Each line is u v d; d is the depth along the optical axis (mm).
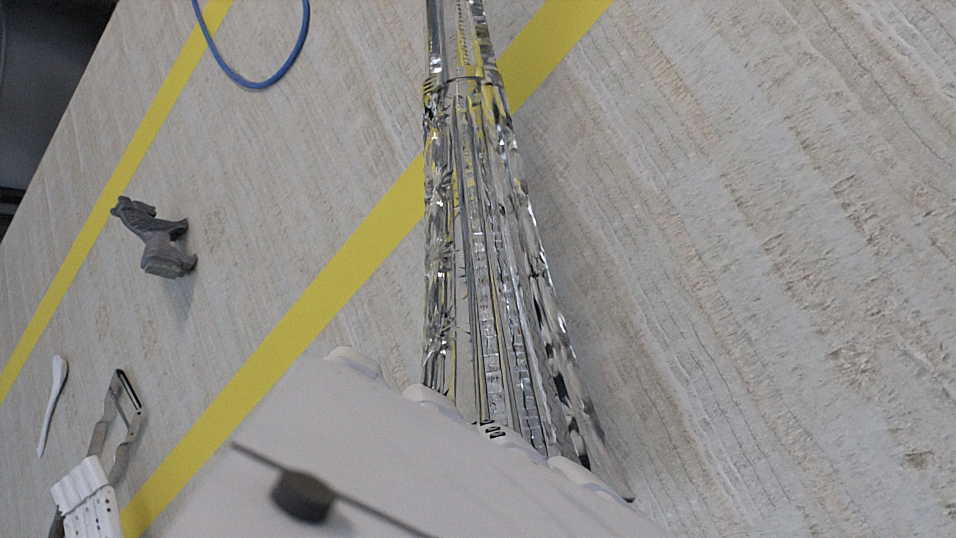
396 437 73
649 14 391
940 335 291
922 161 301
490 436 163
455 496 66
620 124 396
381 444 69
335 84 567
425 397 157
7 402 980
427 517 58
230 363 629
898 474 296
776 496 326
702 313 356
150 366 724
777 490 326
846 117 321
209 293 663
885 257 306
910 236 301
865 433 305
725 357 347
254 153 635
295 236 584
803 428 321
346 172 548
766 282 337
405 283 495
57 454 855
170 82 751
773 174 340
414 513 58
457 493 67
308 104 588
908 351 298
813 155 329
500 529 64
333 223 553
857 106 319
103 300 810
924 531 288
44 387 900
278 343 585
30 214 988
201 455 646
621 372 382
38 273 949
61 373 844
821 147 327
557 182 420
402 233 502
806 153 331
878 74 314
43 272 937
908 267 300
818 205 326
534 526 69
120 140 820
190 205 701
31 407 922
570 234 411
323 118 574
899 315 301
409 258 495
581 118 413
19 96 1208
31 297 957
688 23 375
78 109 910
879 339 305
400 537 52
